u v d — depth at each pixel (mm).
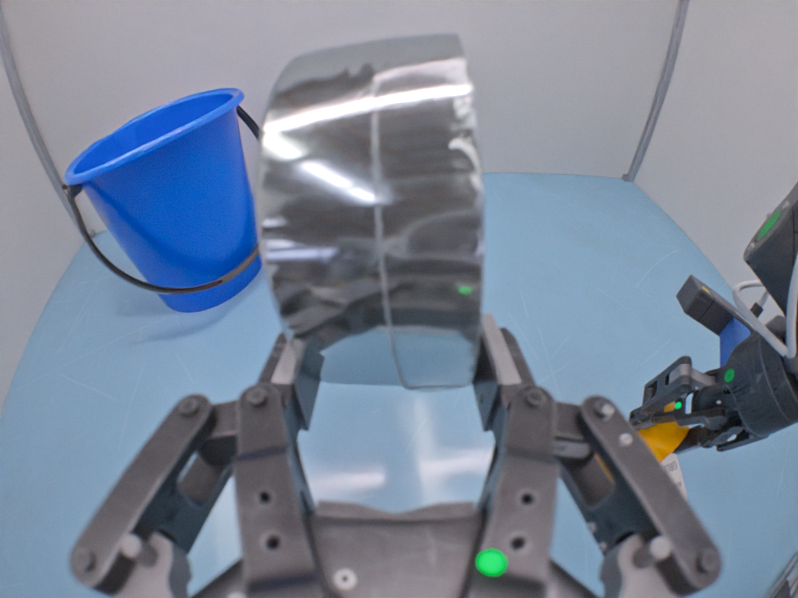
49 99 315
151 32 329
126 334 398
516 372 84
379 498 278
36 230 401
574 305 442
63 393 313
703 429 190
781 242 82
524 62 507
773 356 99
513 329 415
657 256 527
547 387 357
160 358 374
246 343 398
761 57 225
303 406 87
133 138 363
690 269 505
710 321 181
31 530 158
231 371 369
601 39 456
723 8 245
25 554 128
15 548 123
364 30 437
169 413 65
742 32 236
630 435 60
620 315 428
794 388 82
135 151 224
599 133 643
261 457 54
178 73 409
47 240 440
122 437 291
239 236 412
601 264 504
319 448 312
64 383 325
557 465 52
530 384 78
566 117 609
